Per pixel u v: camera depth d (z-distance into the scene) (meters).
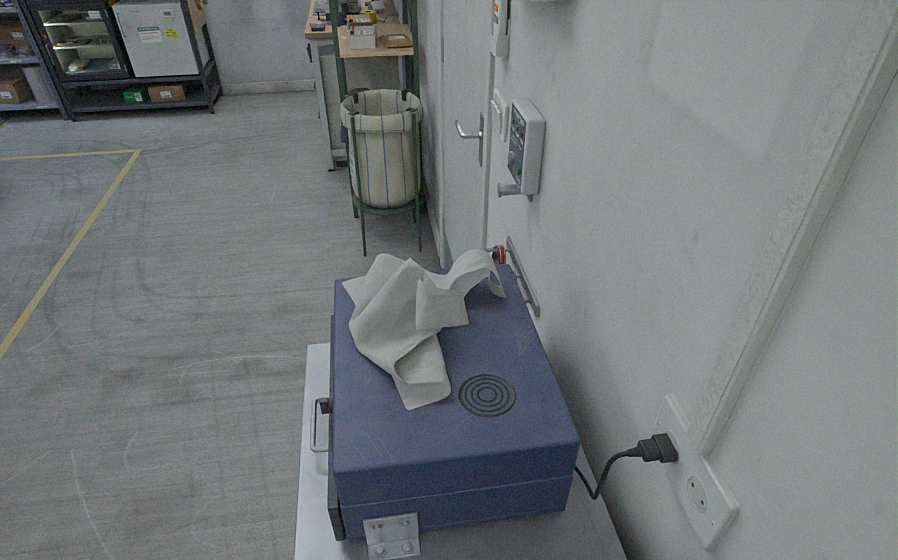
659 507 0.695
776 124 0.434
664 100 0.595
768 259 0.434
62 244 2.988
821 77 0.386
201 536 1.709
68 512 1.769
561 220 0.967
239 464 1.913
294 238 3.034
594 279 0.842
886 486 0.365
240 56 4.681
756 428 0.493
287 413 2.089
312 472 0.834
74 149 3.953
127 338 2.408
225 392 2.169
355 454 0.658
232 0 4.417
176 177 3.607
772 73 0.433
